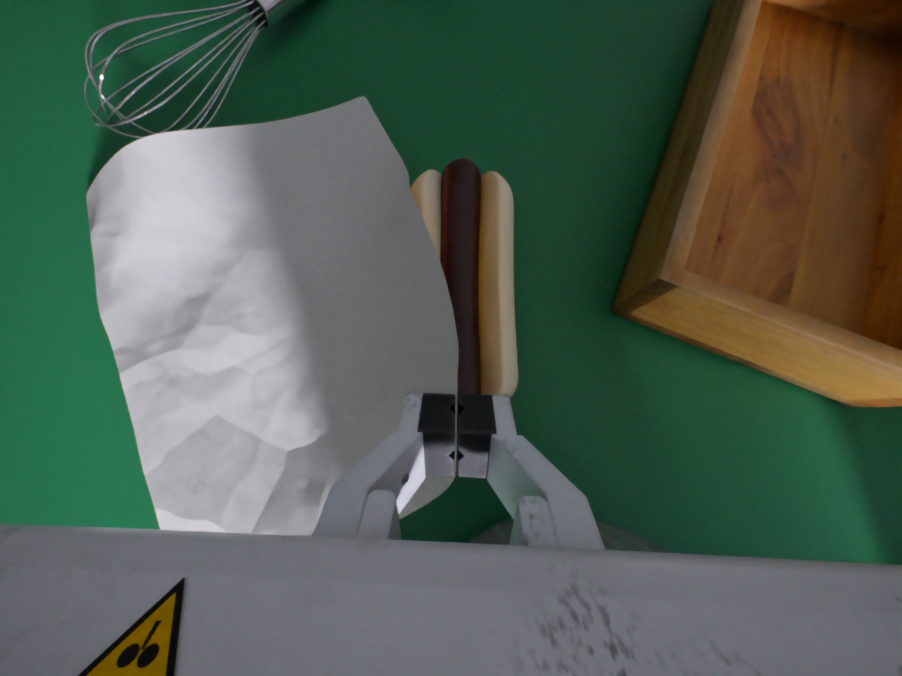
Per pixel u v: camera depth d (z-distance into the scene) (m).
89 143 0.232
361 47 0.255
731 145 0.223
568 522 0.059
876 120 0.229
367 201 0.213
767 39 0.246
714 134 0.175
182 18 0.259
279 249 0.213
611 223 0.221
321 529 0.058
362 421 0.171
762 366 0.189
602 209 0.223
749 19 0.194
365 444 0.168
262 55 0.252
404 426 0.081
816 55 0.242
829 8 0.247
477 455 0.084
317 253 0.213
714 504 0.181
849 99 0.233
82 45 0.252
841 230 0.209
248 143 0.223
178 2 0.263
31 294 0.205
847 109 0.231
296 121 0.234
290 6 0.243
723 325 0.169
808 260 0.204
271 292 0.206
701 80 0.214
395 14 0.263
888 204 0.208
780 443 0.189
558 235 0.219
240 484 0.180
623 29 0.261
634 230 0.220
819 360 0.164
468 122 0.239
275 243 0.214
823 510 0.181
